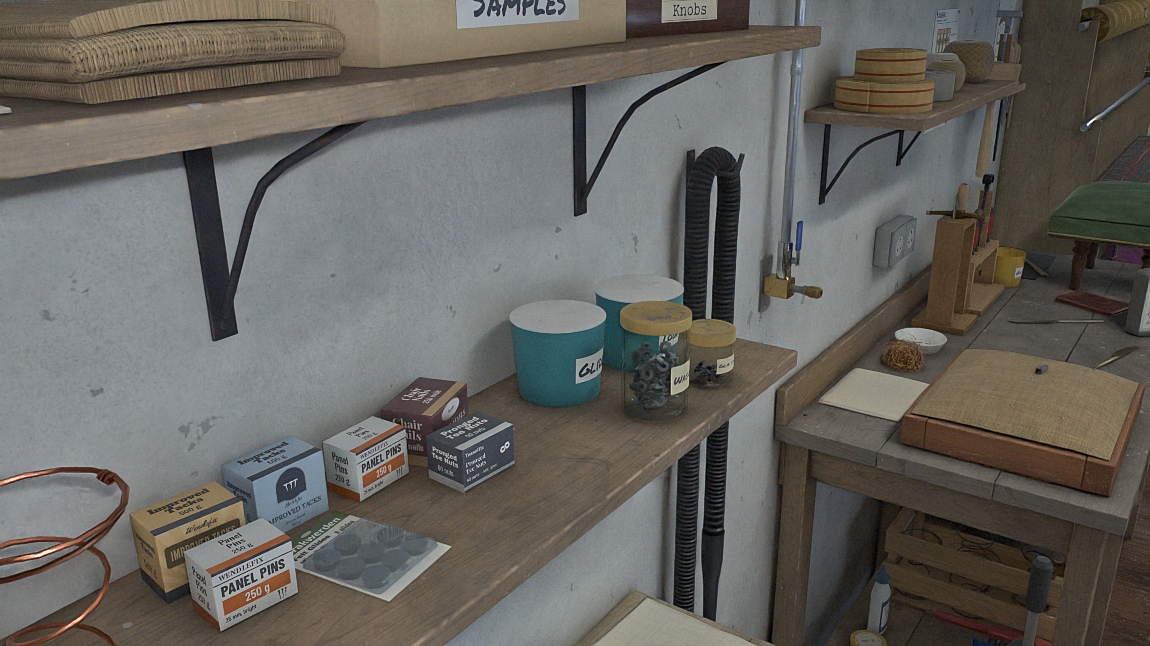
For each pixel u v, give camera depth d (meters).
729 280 1.482
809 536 2.054
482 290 1.087
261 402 0.860
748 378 1.139
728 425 1.581
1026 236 3.199
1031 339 2.339
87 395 0.724
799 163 1.776
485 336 1.107
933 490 1.817
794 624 2.086
